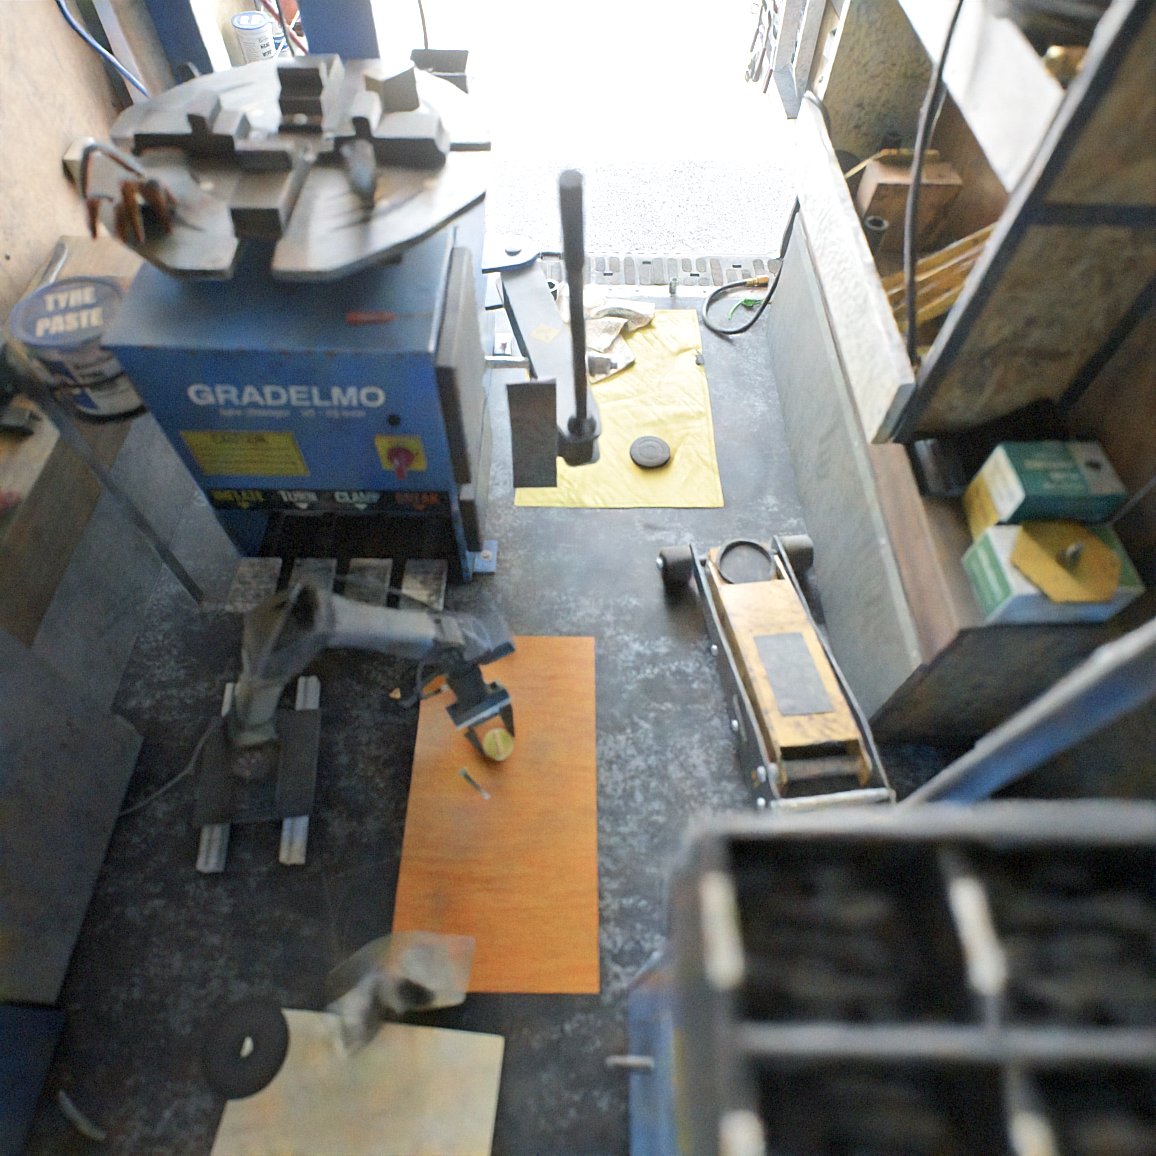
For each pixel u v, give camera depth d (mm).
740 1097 328
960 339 961
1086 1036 348
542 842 1216
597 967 1118
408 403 1068
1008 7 807
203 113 1012
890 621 1159
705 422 1738
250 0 2161
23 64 1372
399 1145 999
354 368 1014
